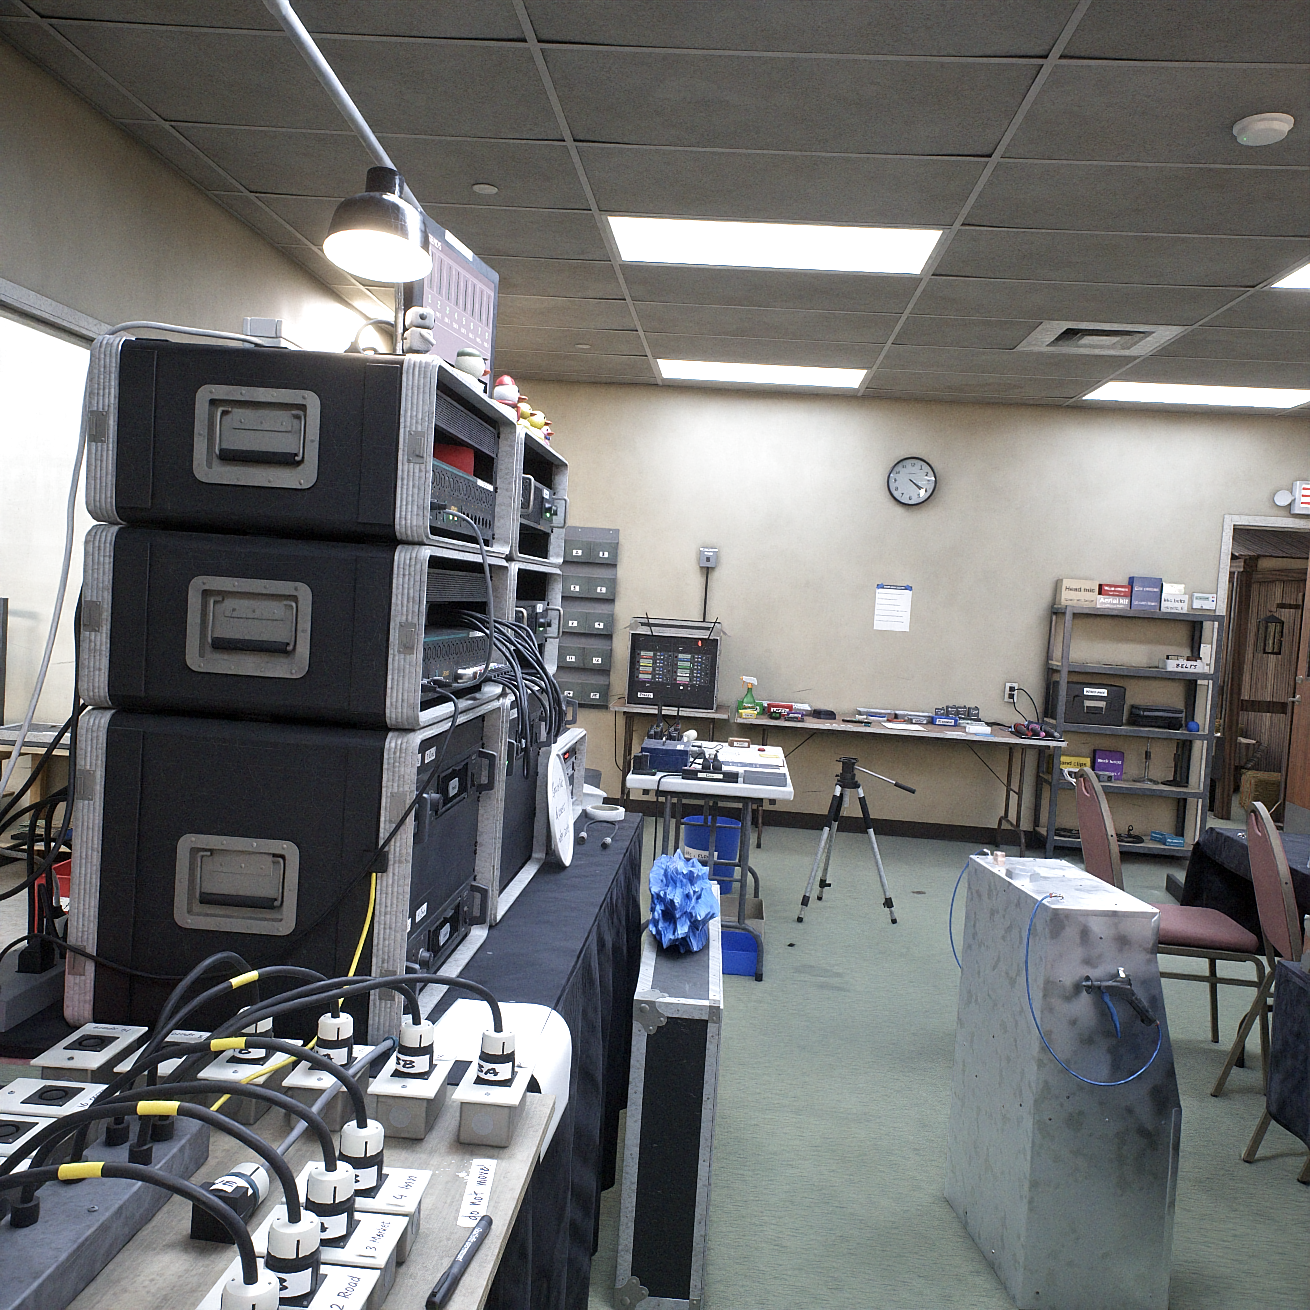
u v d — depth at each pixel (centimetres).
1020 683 732.3
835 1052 376.6
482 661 193.4
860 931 518.5
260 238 468.4
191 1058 109.8
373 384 145.0
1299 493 709.8
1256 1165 319.9
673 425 739.5
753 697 688.4
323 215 436.4
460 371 181.5
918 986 448.4
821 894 566.6
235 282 448.8
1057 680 722.5
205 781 149.4
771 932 507.3
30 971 161.3
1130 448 721.0
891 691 738.0
